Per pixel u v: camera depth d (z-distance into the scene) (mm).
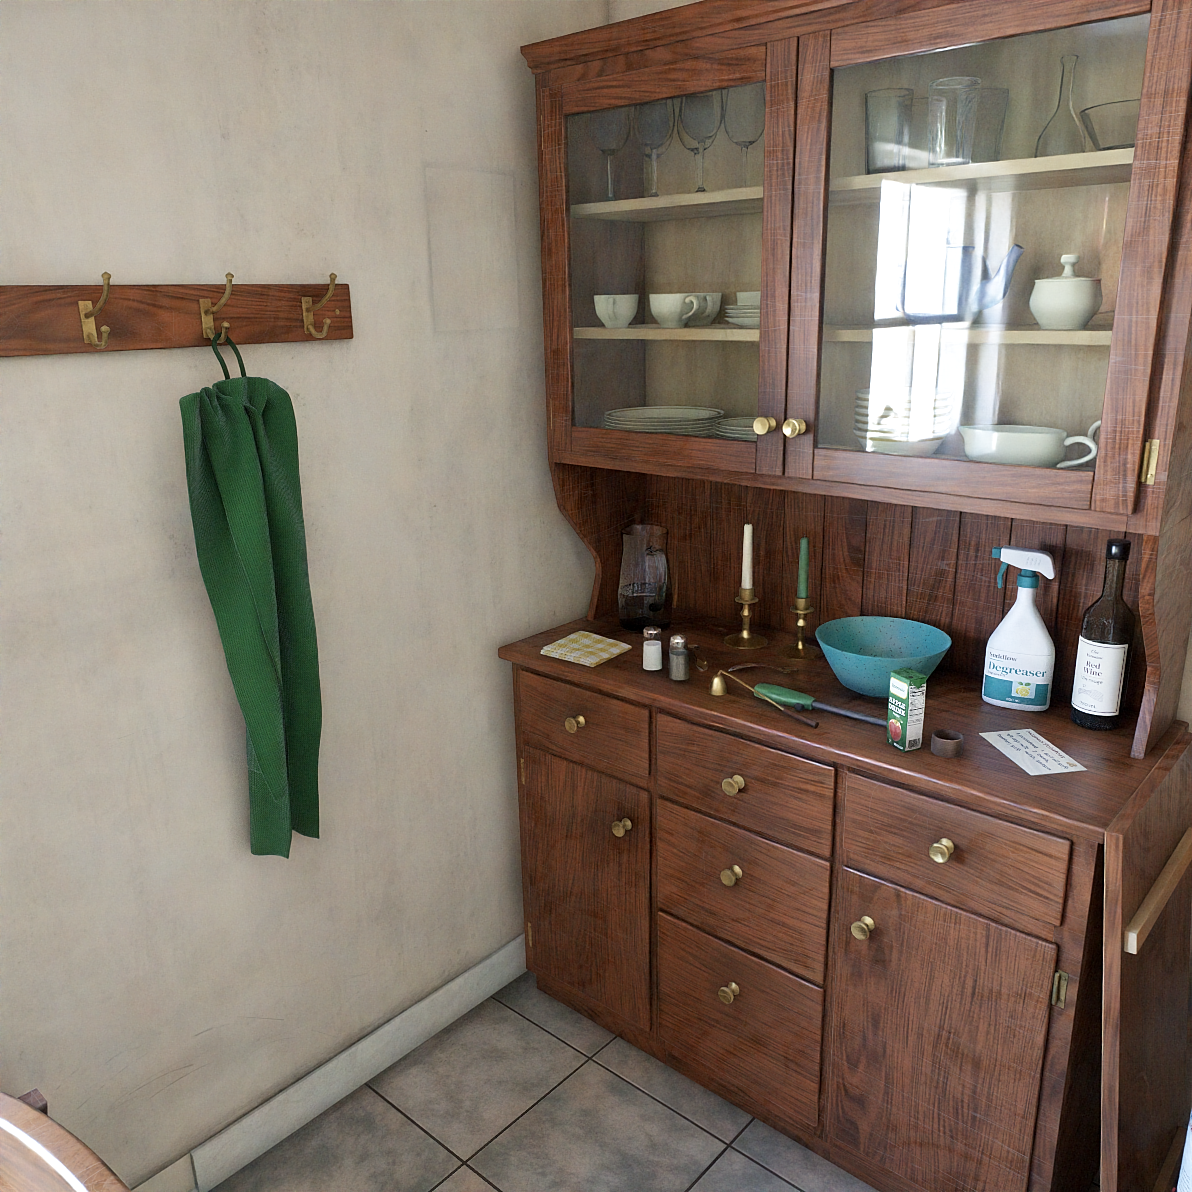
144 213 1435
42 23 1299
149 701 1567
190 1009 1719
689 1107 1959
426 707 2003
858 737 1588
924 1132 1622
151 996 1659
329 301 1660
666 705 1764
